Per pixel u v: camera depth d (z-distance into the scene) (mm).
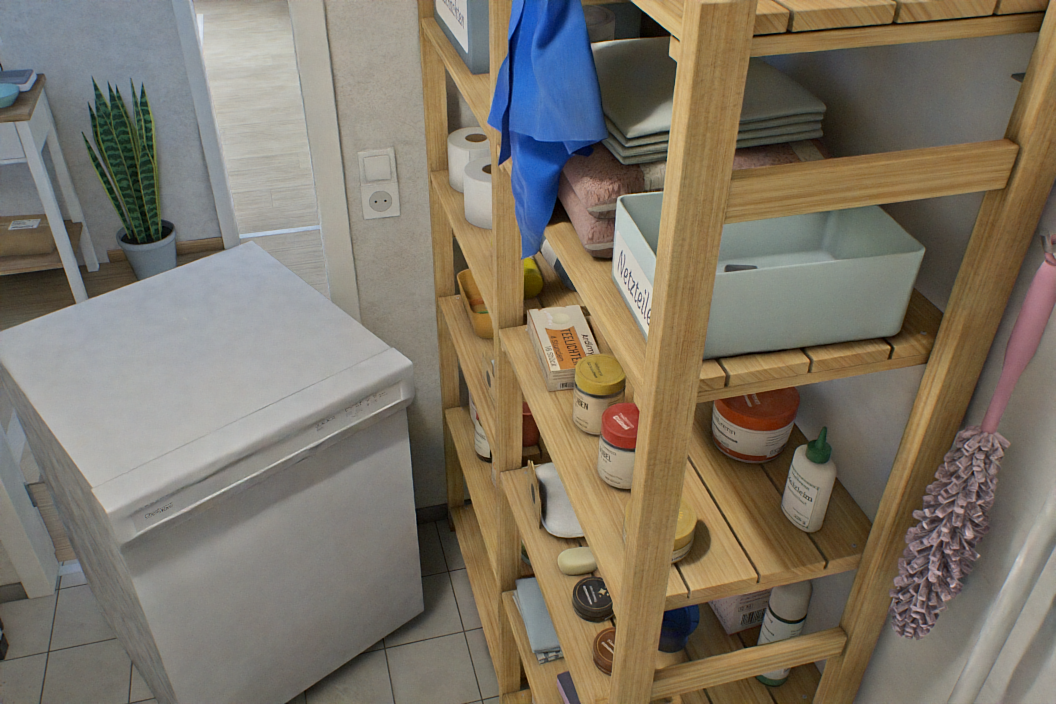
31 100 3125
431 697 2225
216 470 1630
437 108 1894
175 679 1853
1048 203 840
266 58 5813
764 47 699
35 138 3137
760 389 917
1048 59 741
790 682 1350
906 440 1003
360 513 1998
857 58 1082
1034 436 901
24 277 3732
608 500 1197
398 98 1926
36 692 2231
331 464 1865
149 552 1655
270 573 1895
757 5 693
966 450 898
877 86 1054
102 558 1873
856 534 1153
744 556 1123
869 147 1085
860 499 1221
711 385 891
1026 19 744
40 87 3248
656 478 905
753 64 1127
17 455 2888
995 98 883
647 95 1044
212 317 1956
